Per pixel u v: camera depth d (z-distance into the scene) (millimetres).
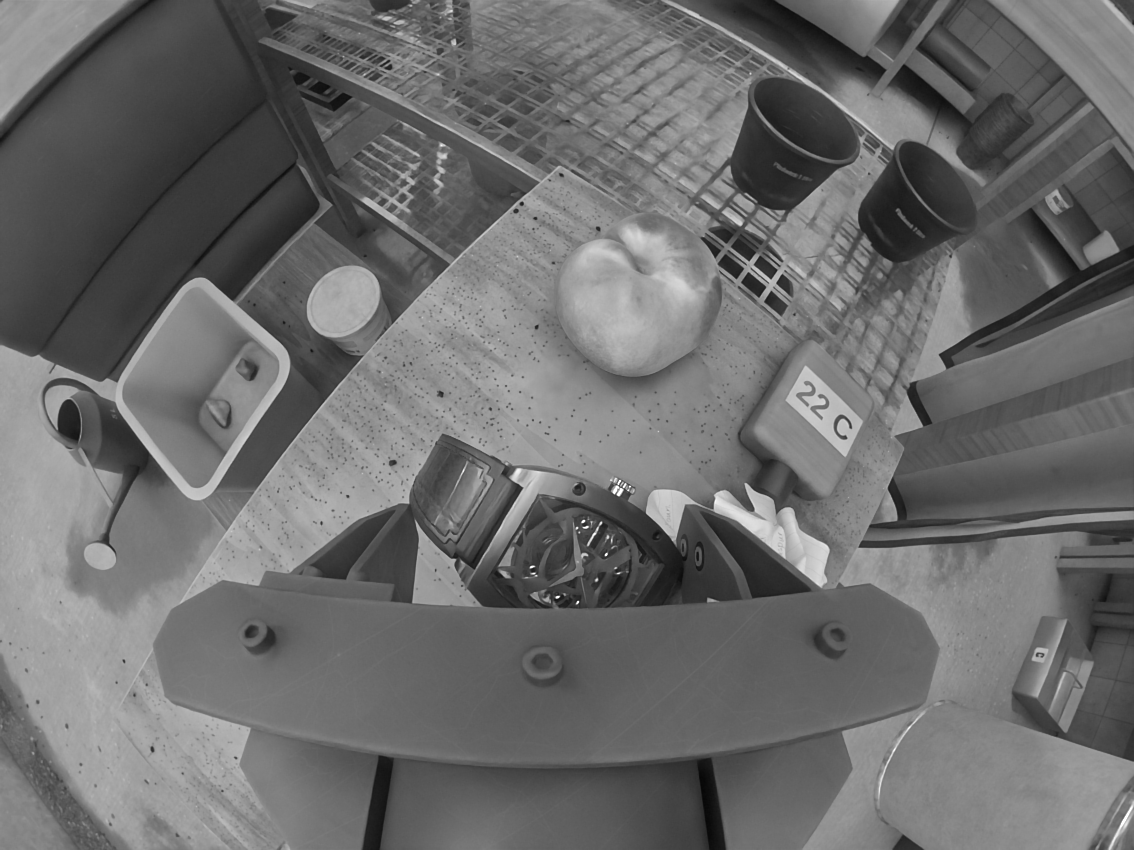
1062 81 917
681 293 220
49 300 318
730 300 304
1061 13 70
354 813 57
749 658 51
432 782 54
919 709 927
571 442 280
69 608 854
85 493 924
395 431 276
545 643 54
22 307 290
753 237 701
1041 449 277
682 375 292
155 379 444
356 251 790
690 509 122
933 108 1424
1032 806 449
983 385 413
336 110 897
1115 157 953
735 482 281
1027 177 352
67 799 718
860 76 1405
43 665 805
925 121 1388
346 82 473
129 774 775
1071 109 980
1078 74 81
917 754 808
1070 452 246
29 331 311
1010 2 82
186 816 771
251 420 401
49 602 848
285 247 633
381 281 595
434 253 823
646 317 218
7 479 902
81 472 934
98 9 198
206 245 493
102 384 987
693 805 56
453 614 57
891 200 387
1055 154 301
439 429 278
